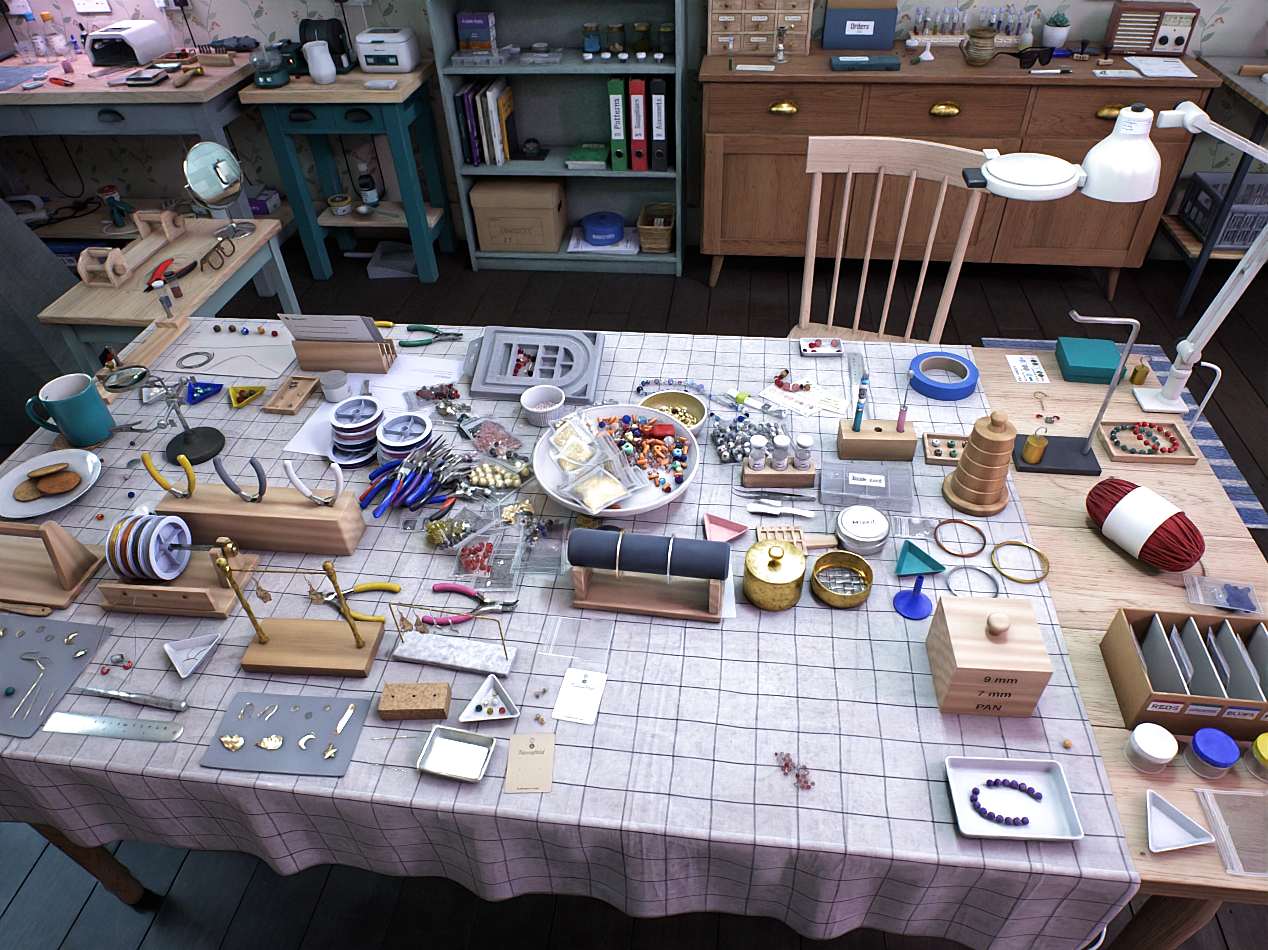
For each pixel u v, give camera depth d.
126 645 1.034
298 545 1.135
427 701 0.932
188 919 1.496
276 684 0.983
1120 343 2.812
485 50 2.931
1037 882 0.798
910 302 3.073
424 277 3.302
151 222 2.064
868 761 0.883
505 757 0.901
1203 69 2.531
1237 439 2.417
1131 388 1.373
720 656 0.992
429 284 3.306
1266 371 2.671
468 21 2.905
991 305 3.038
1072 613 1.024
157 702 0.956
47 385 1.308
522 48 3.027
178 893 1.532
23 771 0.931
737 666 0.981
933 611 1.032
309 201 3.188
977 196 1.803
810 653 0.991
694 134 3.195
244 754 0.911
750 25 2.715
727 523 1.150
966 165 1.782
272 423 1.377
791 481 1.205
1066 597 1.043
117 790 0.926
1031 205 2.792
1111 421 1.287
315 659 0.986
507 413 1.376
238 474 1.280
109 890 1.462
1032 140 2.647
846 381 1.412
